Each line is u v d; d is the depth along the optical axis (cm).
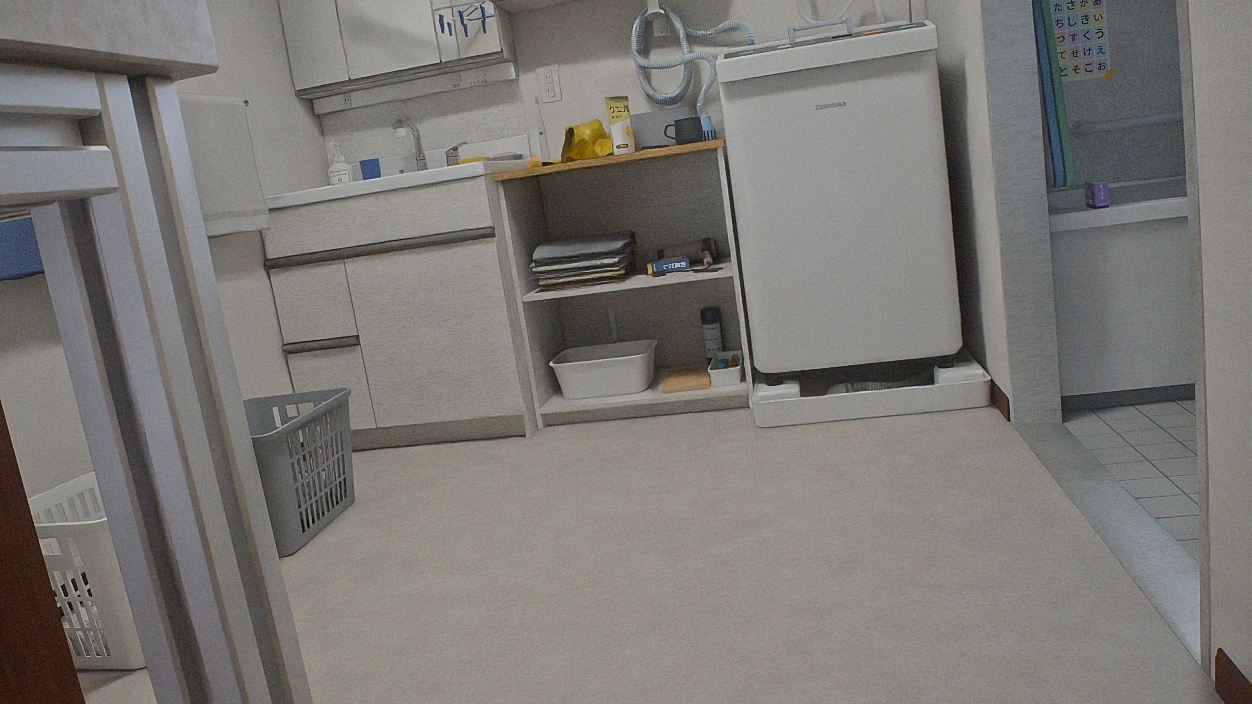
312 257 279.9
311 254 279.7
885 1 287.6
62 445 199.8
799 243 248.4
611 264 282.7
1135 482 180.2
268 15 301.7
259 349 277.6
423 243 276.0
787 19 294.0
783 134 243.6
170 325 26.6
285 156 303.6
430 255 274.7
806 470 217.0
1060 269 222.0
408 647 158.2
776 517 191.5
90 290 26.4
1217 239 101.3
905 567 160.3
